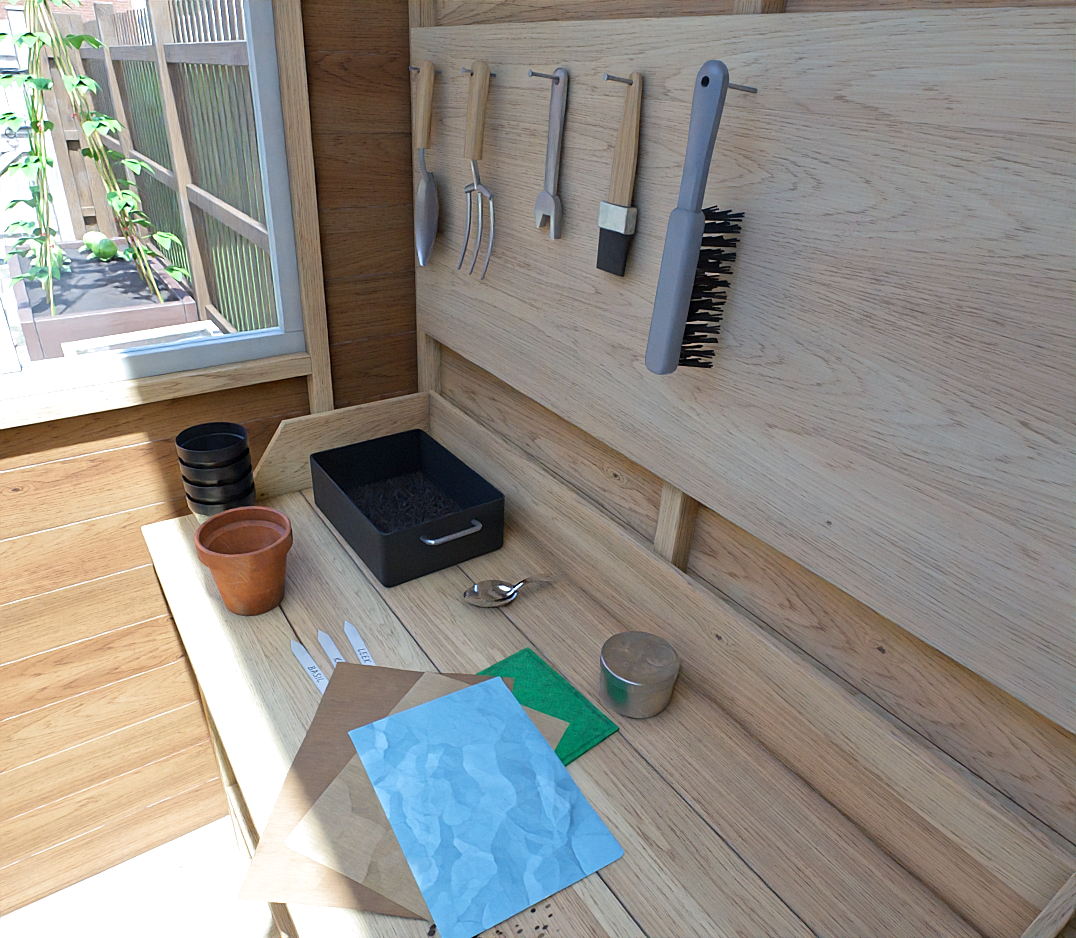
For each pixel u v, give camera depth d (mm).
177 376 1197
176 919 1493
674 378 858
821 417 703
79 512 1231
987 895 676
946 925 697
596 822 781
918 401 619
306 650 997
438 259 1267
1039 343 531
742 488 810
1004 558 589
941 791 692
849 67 598
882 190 600
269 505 1313
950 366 589
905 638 742
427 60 1094
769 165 684
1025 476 561
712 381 810
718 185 738
